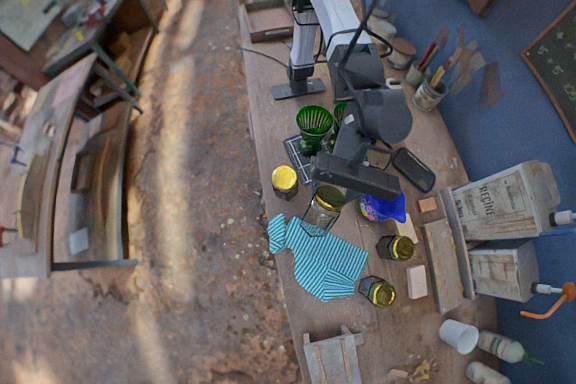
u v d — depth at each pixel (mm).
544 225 238
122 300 1233
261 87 659
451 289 466
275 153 595
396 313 484
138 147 1546
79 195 1200
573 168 228
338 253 521
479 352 432
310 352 399
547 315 179
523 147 362
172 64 1816
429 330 466
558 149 259
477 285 431
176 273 1304
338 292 489
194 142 1550
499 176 334
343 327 462
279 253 528
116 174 1238
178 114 1627
